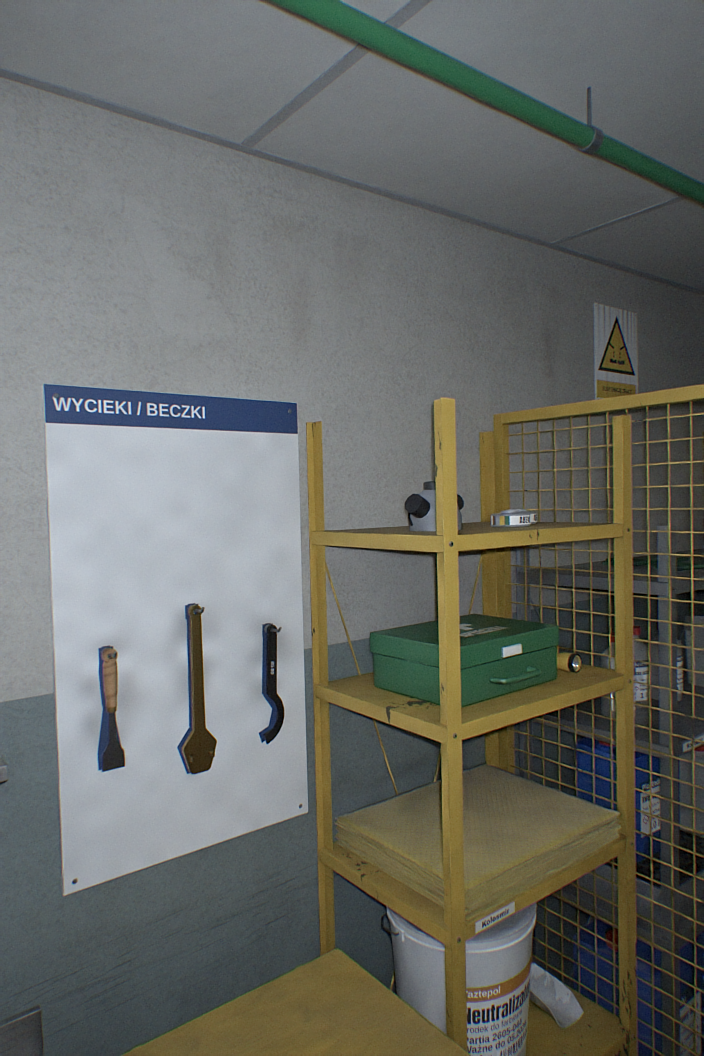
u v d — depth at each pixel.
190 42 1.124
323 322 1.601
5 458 1.207
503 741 1.963
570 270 2.147
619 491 1.605
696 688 2.135
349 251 1.642
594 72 1.230
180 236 1.392
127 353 1.332
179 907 1.410
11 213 1.208
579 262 2.174
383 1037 1.220
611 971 1.878
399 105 1.318
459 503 1.510
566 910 2.178
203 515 1.417
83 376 1.284
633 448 2.368
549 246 2.071
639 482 2.392
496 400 1.954
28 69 1.183
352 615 1.662
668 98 1.316
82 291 1.280
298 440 1.565
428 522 1.431
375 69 1.206
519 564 1.979
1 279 1.200
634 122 1.398
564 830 1.526
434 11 1.066
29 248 1.226
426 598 1.805
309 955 1.601
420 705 1.406
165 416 1.366
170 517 1.375
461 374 1.870
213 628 1.433
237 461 1.461
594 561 2.242
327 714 1.577
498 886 1.362
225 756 1.453
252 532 1.484
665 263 2.263
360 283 1.663
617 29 1.117
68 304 1.266
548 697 1.440
